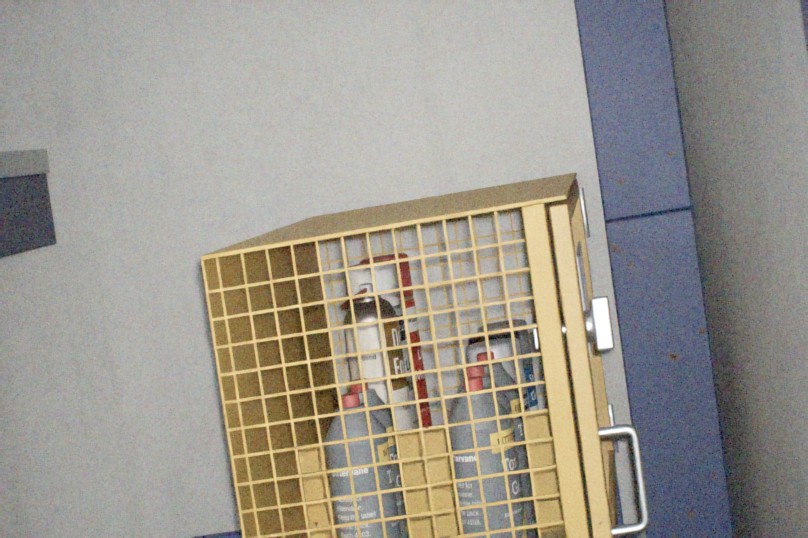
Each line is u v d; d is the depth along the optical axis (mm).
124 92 2306
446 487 1966
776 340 1180
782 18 871
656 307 2246
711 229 1832
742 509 1947
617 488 2159
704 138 1730
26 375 2354
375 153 2273
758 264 1251
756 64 1051
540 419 1947
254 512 1673
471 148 2258
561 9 2229
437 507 1969
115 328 2334
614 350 2257
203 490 2338
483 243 2266
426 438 1964
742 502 1927
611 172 2239
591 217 2247
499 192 1973
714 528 2261
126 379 2338
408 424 2013
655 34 2218
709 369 2245
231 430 1666
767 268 1176
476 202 1794
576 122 2239
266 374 1868
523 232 2259
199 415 2330
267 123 2286
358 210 2202
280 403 1920
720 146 1499
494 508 1687
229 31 2282
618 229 2244
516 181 2254
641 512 1653
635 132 2231
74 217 2328
